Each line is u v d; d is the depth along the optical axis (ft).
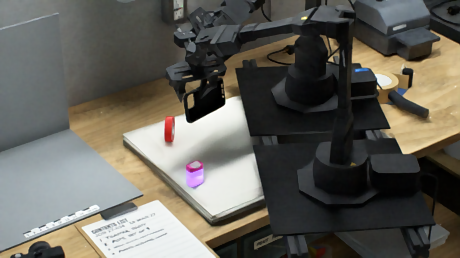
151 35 9.349
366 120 8.473
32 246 7.011
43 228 7.463
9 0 8.251
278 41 10.375
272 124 8.397
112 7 8.929
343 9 6.953
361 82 8.714
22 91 8.260
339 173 7.355
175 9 9.173
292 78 8.606
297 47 8.664
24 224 7.505
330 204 7.345
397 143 8.152
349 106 7.238
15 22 8.383
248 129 8.613
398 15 10.005
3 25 8.324
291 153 8.000
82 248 7.290
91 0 8.756
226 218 7.627
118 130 8.766
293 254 6.904
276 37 10.373
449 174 13.249
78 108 9.101
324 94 8.620
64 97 8.563
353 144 7.626
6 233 7.404
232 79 9.624
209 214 7.547
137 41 9.280
